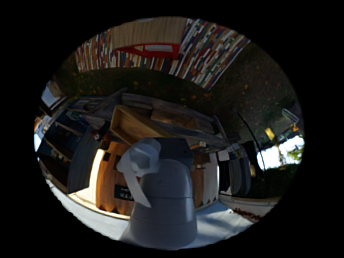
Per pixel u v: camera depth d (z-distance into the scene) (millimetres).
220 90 615
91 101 613
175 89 726
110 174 544
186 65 410
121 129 284
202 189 804
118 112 224
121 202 361
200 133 566
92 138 476
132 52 129
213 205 569
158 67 447
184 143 144
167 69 473
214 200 647
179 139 165
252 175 1293
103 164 578
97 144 575
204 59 299
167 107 799
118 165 66
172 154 106
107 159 499
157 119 1031
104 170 534
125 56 245
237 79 373
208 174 1061
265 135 1444
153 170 62
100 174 480
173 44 77
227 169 845
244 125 1173
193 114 878
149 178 57
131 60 315
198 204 588
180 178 58
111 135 532
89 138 427
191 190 51
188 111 837
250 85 342
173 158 97
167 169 67
